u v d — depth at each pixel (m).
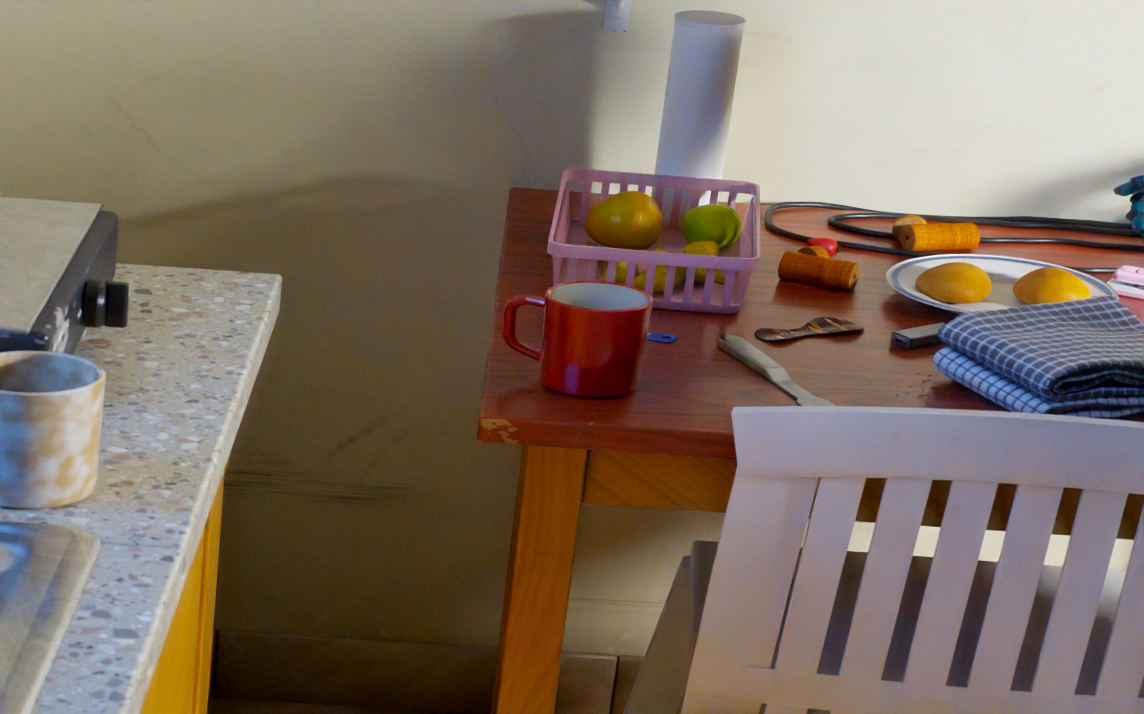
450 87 3.091
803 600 2.503
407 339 3.216
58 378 1.924
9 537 1.839
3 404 1.850
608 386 2.526
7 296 2.065
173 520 1.888
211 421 2.056
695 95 2.958
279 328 3.212
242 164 3.130
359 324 3.209
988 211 3.148
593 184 3.137
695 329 2.722
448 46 3.071
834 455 2.400
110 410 2.062
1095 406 2.557
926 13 3.053
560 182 3.136
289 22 3.061
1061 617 2.496
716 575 2.497
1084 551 2.450
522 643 2.609
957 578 2.473
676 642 3.000
